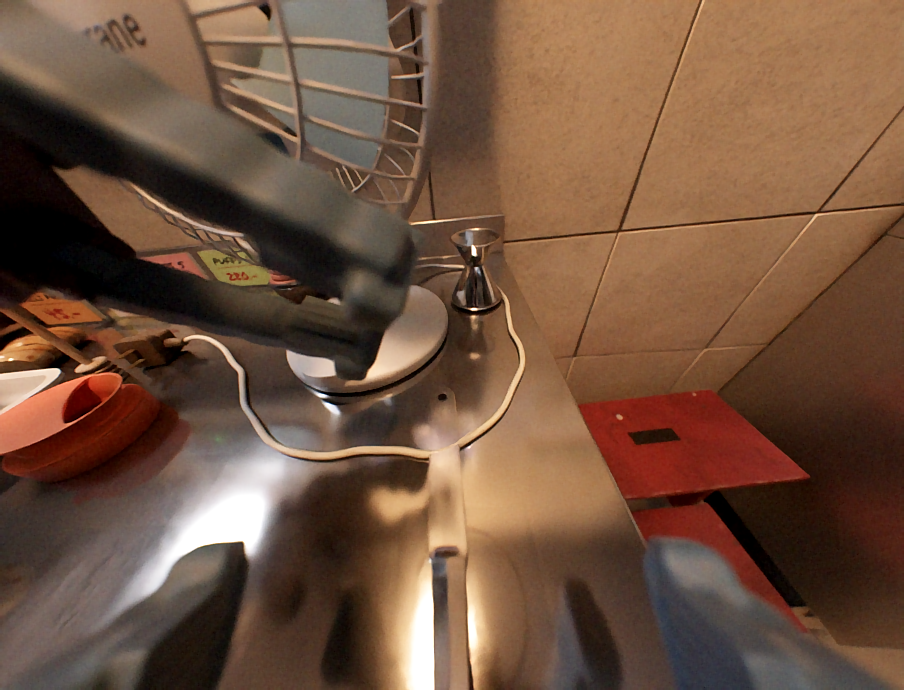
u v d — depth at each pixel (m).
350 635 0.103
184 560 0.066
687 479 0.421
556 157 0.335
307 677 0.096
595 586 0.107
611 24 0.260
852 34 0.264
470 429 0.169
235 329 0.106
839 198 0.367
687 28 0.262
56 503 0.157
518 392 0.188
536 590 0.108
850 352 0.437
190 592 0.062
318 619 0.107
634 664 0.091
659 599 0.066
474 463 0.151
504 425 0.169
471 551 0.120
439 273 0.363
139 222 0.390
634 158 0.335
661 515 0.575
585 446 0.153
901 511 0.398
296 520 0.137
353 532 0.130
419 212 0.380
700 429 0.483
